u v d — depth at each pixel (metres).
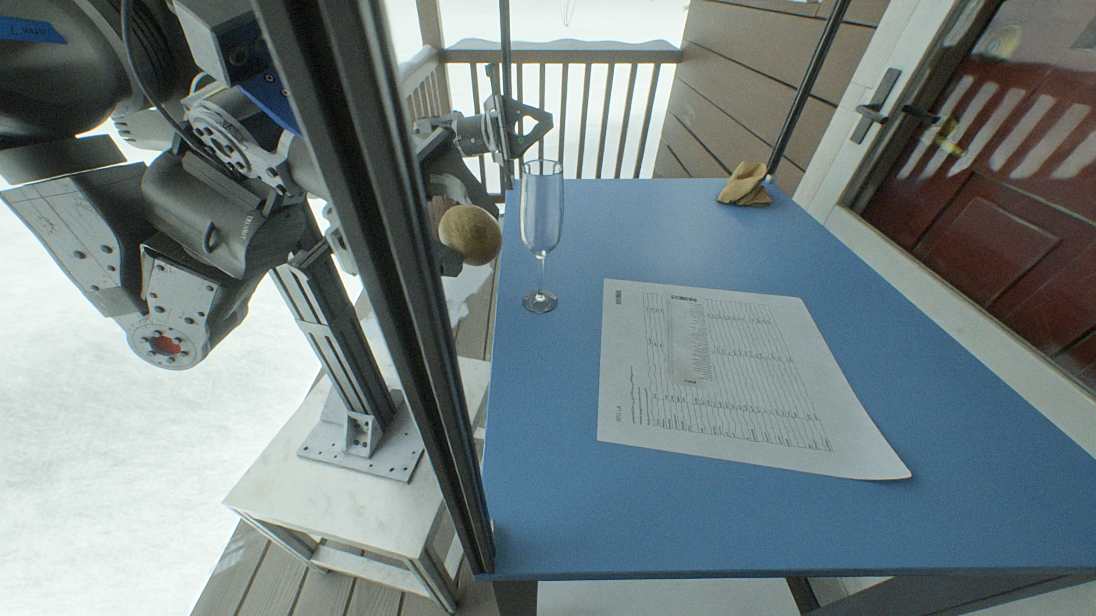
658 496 0.383
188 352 0.349
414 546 0.661
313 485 0.738
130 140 0.378
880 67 0.806
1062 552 0.349
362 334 0.678
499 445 0.423
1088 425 0.502
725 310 0.591
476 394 0.896
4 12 0.237
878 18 0.838
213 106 0.259
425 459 0.778
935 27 0.689
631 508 0.374
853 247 0.861
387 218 0.100
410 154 0.102
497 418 0.449
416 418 0.165
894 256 0.765
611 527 0.362
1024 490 0.390
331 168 0.091
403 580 0.904
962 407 0.463
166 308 0.325
